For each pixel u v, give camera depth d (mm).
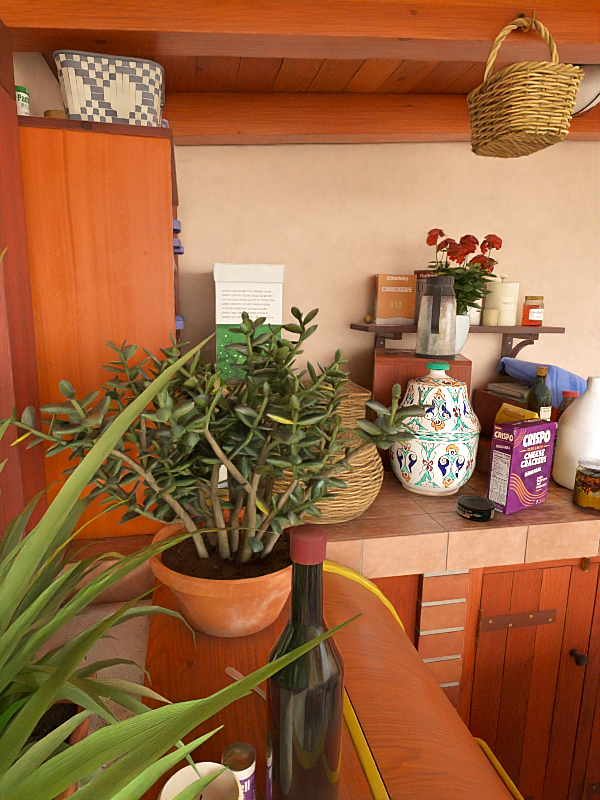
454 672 1249
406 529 1149
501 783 673
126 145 953
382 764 582
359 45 1044
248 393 789
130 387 709
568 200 1983
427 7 1023
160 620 809
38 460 984
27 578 305
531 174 1931
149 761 108
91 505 1064
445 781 580
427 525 1172
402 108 1660
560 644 1329
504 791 646
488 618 1261
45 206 944
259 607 747
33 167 928
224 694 115
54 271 967
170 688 668
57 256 964
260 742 589
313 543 437
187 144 1635
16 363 870
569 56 1166
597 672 1374
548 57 1164
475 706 1309
